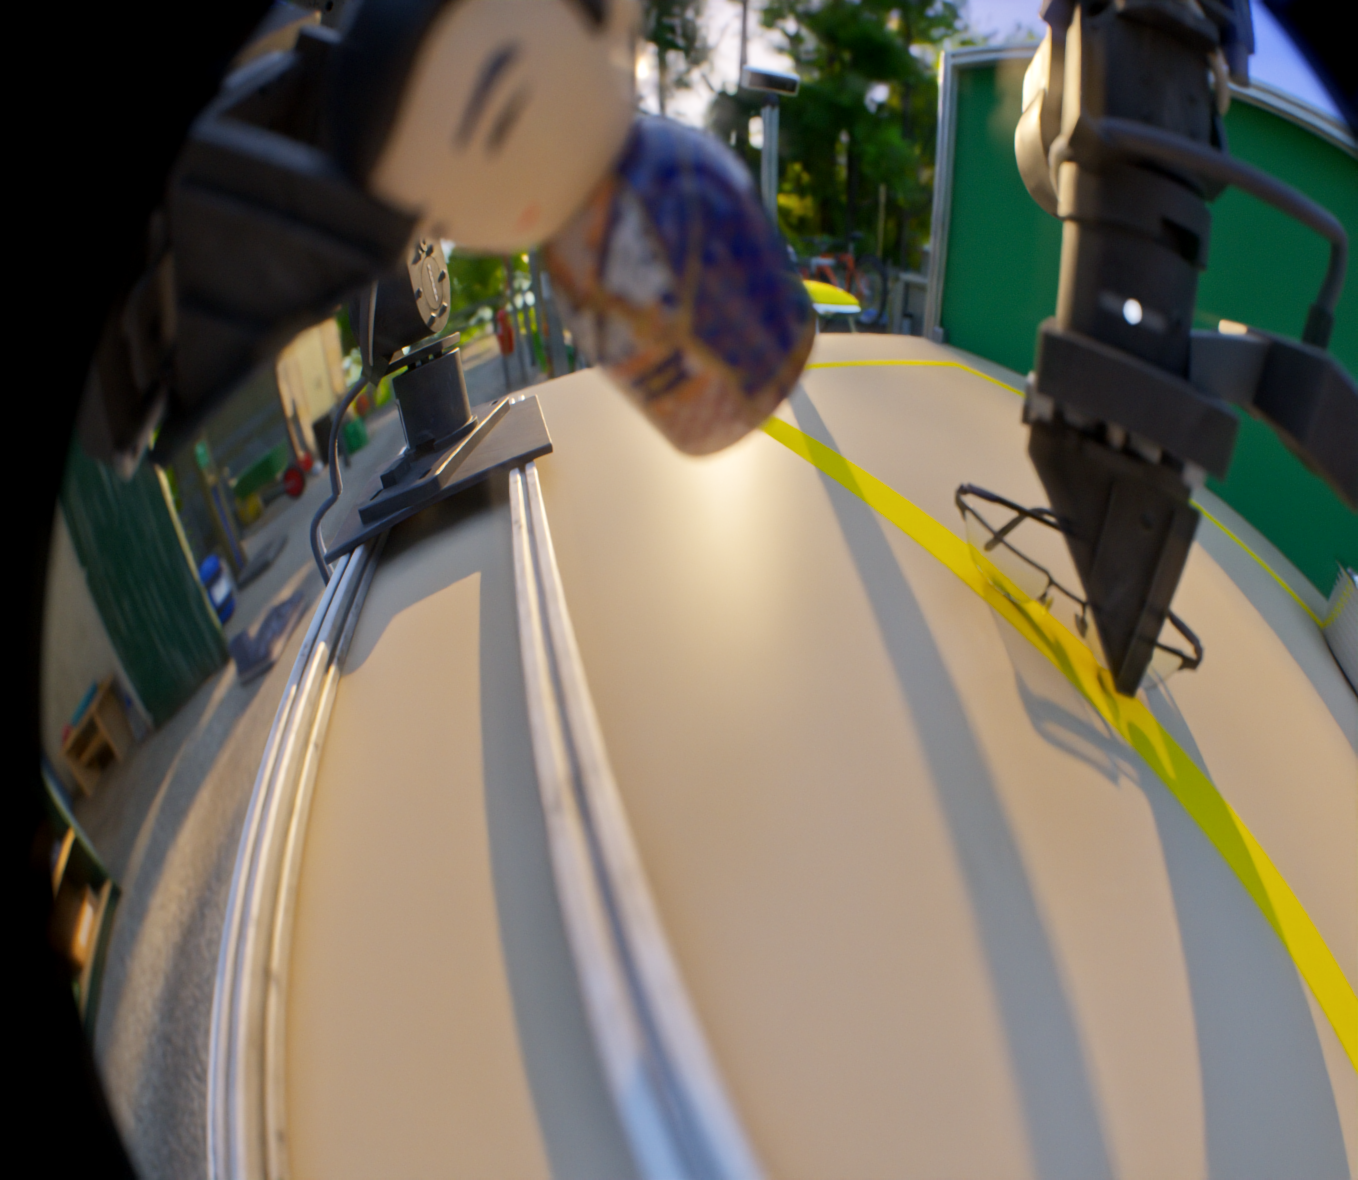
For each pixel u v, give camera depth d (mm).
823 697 160
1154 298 86
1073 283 108
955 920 110
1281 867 102
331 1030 76
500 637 182
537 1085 82
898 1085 86
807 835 127
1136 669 150
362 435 3916
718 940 108
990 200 604
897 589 204
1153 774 137
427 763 138
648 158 66
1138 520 125
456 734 147
